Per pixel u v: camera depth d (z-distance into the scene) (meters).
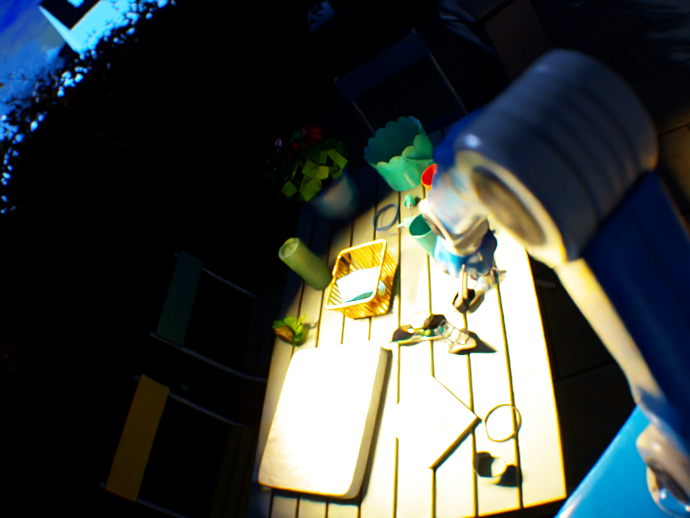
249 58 4.535
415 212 1.254
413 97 3.238
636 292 0.234
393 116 3.231
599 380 1.364
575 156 0.211
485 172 0.242
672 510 0.343
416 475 0.795
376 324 1.093
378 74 1.886
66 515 1.639
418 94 3.224
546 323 1.625
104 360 2.200
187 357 2.735
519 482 0.682
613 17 2.444
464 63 3.135
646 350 0.246
